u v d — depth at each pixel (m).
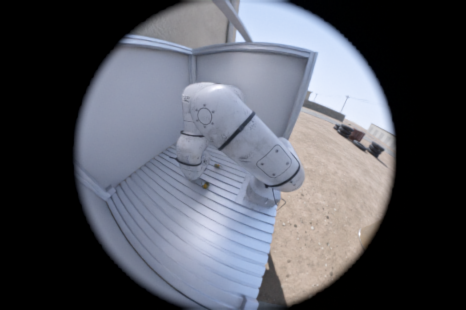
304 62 0.326
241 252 0.240
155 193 0.370
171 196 0.377
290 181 0.151
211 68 0.516
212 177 0.487
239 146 0.124
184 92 0.185
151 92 0.386
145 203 0.312
